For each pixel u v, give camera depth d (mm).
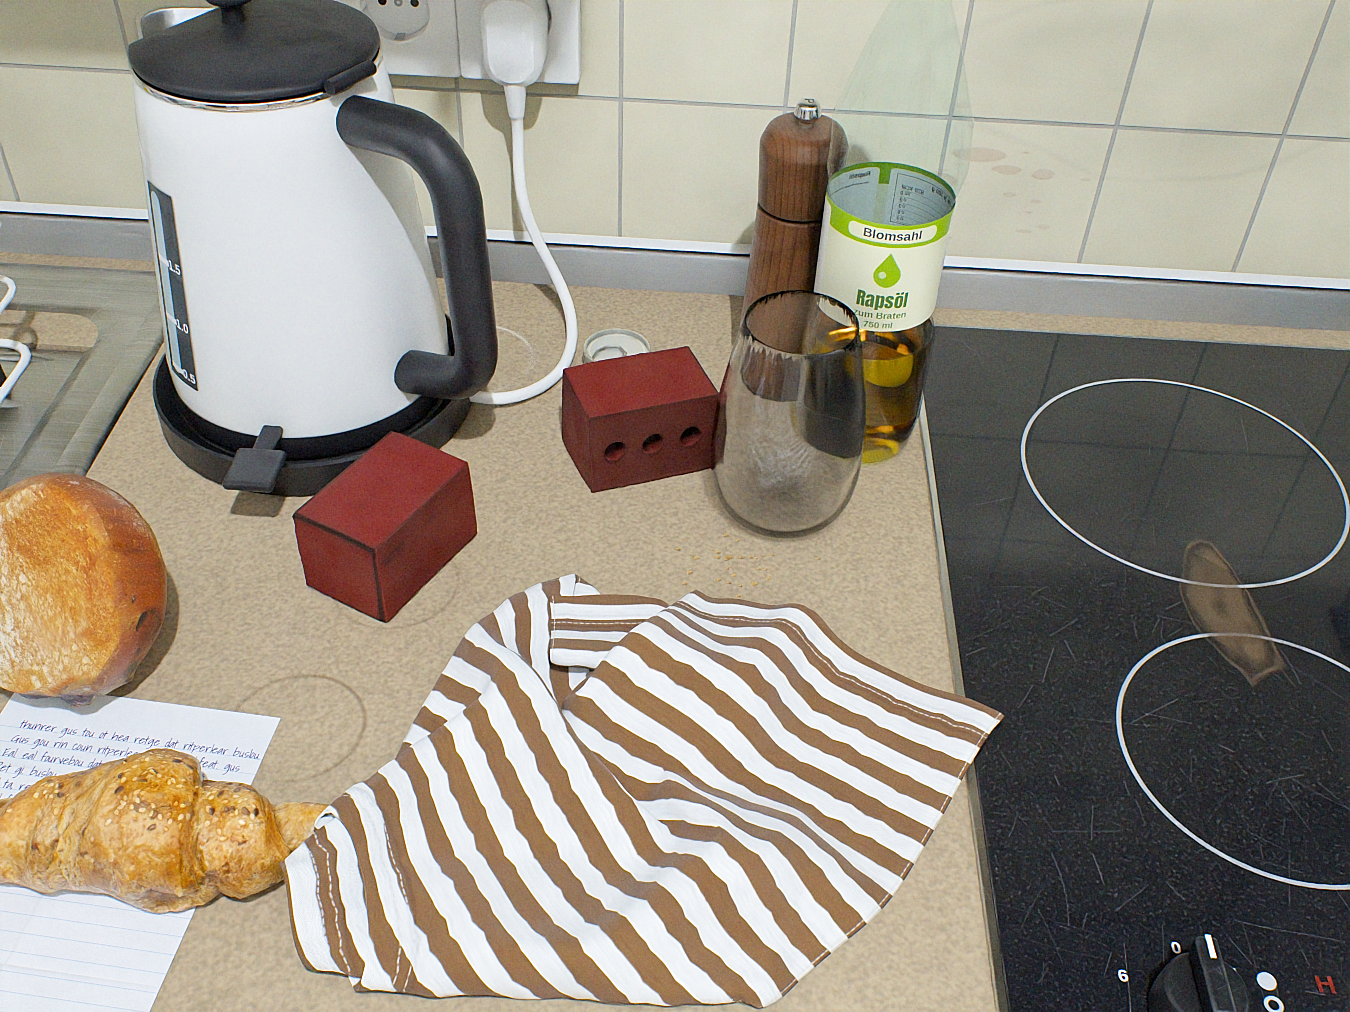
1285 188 825
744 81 799
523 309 866
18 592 589
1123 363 834
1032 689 634
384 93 656
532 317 859
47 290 861
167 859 515
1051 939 537
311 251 653
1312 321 876
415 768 569
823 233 686
